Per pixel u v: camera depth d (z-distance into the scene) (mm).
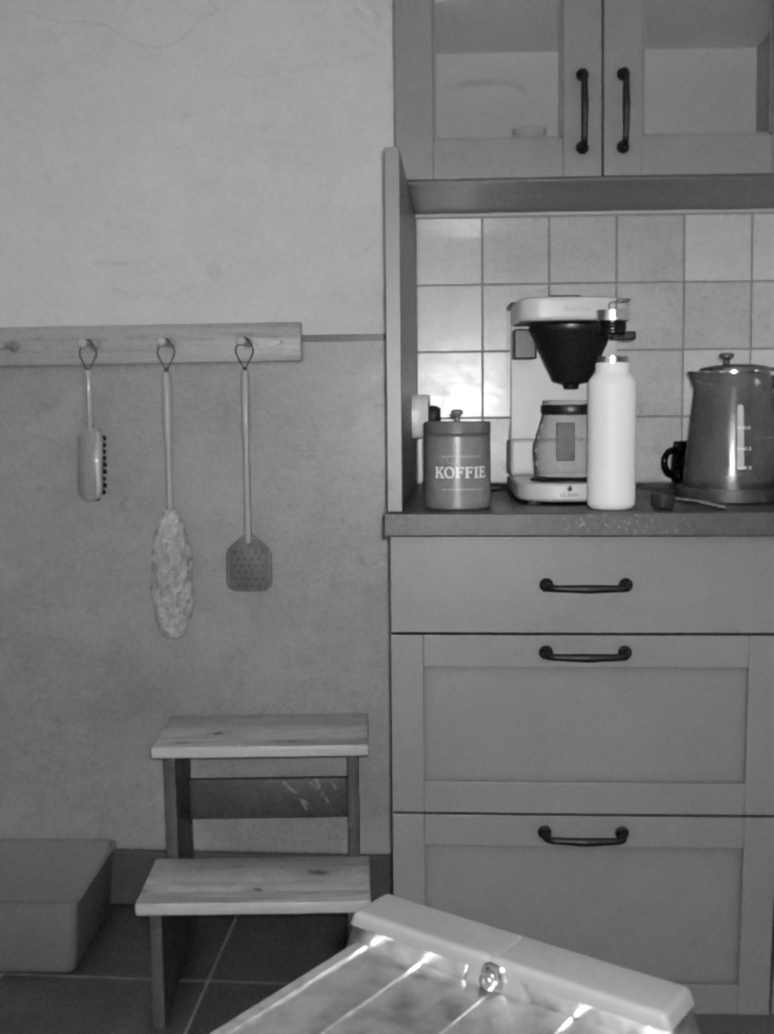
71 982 2058
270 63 2208
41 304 2287
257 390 2275
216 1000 1994
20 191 2267
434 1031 562
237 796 2210
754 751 1694
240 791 2210
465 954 611
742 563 1667
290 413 2275
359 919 656
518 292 2212
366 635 2310
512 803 1727
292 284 2249
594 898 1742
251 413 2280
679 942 1740
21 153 2259
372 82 2199
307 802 2215
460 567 1696
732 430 1760
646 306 2197
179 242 2255
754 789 1700
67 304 2283
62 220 2267
